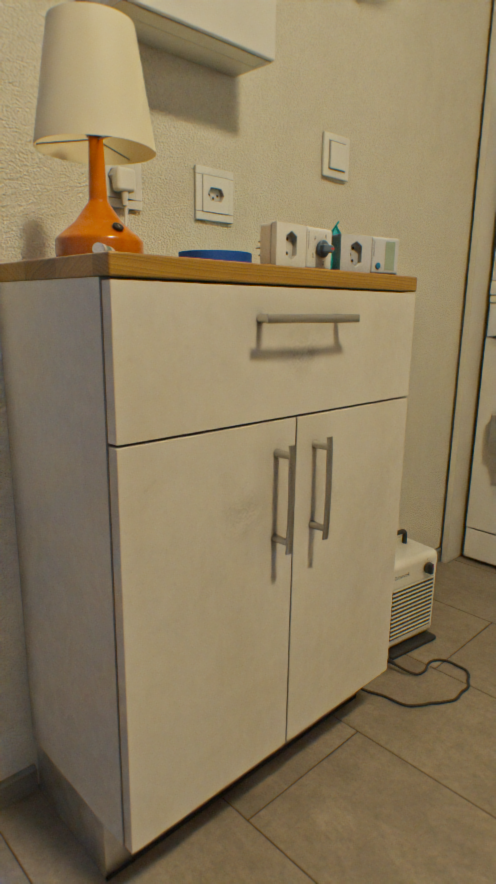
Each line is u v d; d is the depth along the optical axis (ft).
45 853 2.879
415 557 4.543
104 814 2.645
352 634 3.444
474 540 6.194
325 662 3.294
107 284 1.981
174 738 2.559
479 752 3.571
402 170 4.659
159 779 2.539
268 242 2.589
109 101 2.177
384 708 3.954
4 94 2.554
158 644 2.399
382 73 4.284
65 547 2.526
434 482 5.959
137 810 2.480
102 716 2.507
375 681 4.240
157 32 2.823
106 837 2.696
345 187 4.220
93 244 2.148
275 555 2.822
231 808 3.151
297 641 3.071
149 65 3.002
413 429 5.484
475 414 6.074
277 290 2.519
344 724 3.797
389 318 3.141
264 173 3.665
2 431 2.805
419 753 3.557
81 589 2.472
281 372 2.626
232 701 2.789
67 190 2.820
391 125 4.463
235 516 2.582
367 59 4.144
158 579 2.338
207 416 2.367
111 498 2.179
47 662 2.877
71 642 2.629
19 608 3.027
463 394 5.808
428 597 4.697
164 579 2.360
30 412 2.584
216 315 2.308
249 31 2.991
